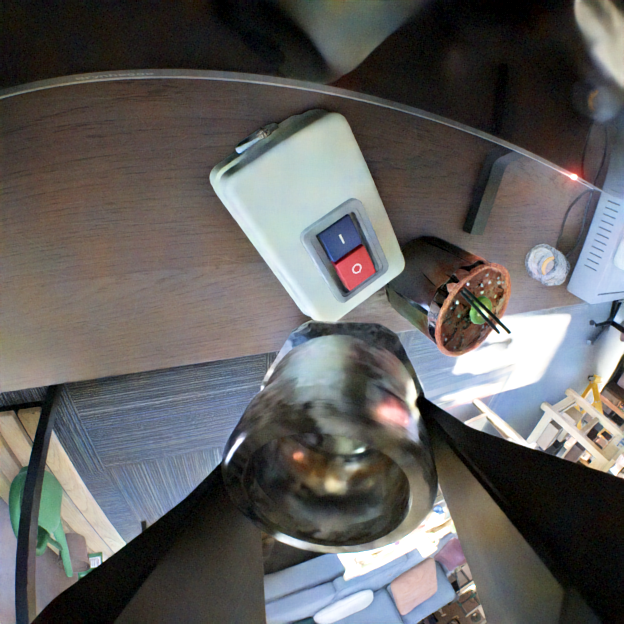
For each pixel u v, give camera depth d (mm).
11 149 139
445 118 171
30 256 180
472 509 53
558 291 506
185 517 62
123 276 220
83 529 790
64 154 159
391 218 288
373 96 148
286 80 132
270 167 159
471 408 1914
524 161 313
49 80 88
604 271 431
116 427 939
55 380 235
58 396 620
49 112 139
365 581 1819
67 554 635
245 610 65
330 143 163
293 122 169
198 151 196
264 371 1069
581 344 2362
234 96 184
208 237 233
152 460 1077
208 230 230
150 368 271
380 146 245
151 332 254
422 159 266
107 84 147
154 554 50
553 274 373
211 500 71
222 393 1044
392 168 260
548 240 412
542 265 422
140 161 184
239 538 76
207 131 191
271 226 177
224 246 242
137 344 254
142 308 240
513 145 203
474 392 1808
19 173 150
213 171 193
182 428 1055
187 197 210
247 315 284
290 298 293
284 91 194
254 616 67
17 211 161
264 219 174
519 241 383
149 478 1121
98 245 200
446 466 67
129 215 200
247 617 64
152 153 184
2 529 675
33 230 173
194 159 198
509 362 1819
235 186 157
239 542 75
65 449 895
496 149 268
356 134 232
